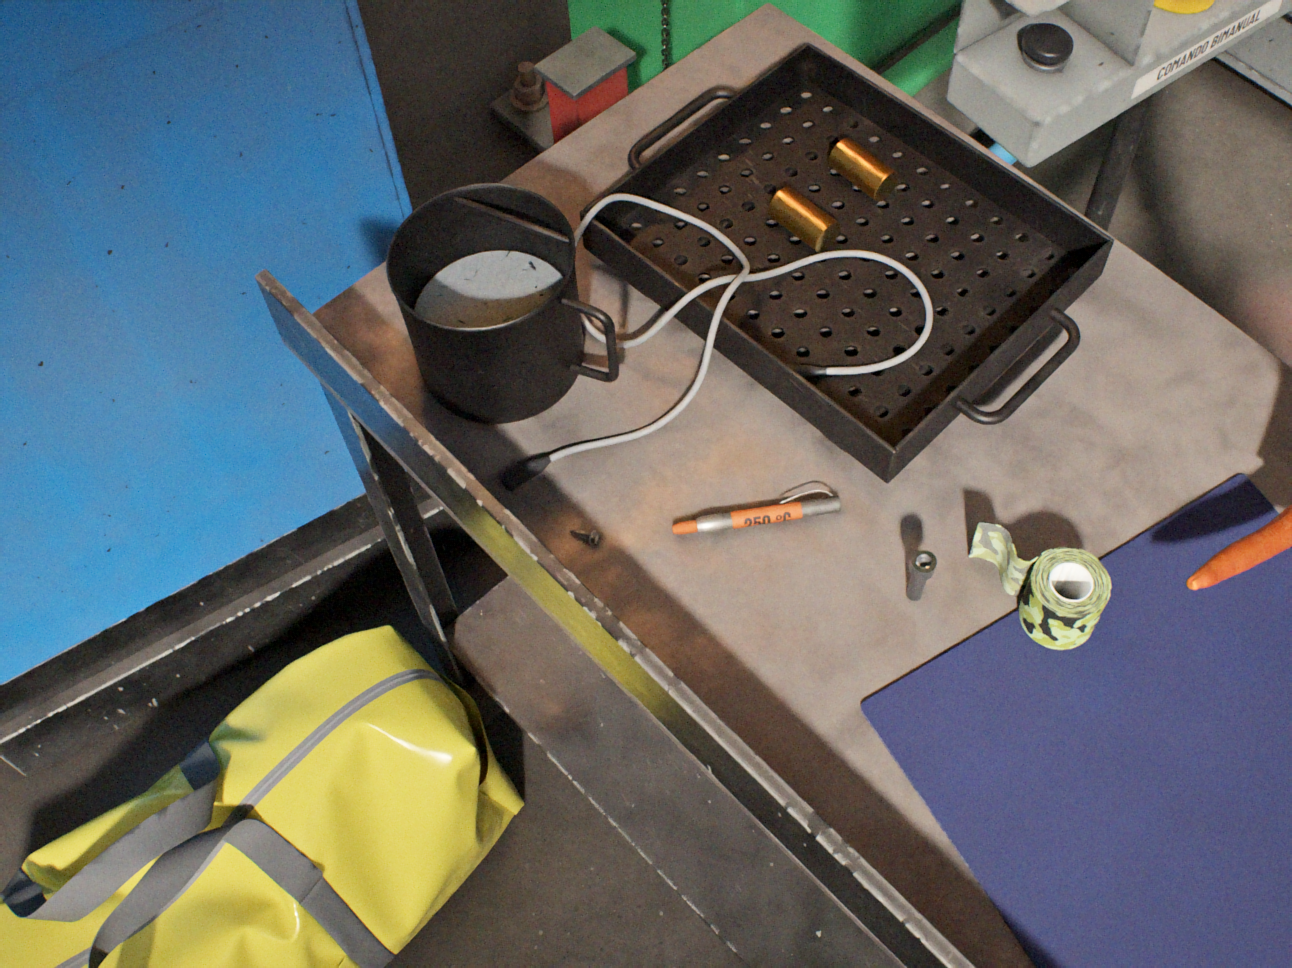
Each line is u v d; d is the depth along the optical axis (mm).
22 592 1511
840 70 1177
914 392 1050
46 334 1244
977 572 991
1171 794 897
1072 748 917
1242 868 869
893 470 1002
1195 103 2305
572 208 1180
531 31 2450
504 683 1594
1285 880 863
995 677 946
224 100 1153
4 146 1063
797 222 1108
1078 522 1008
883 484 1031
